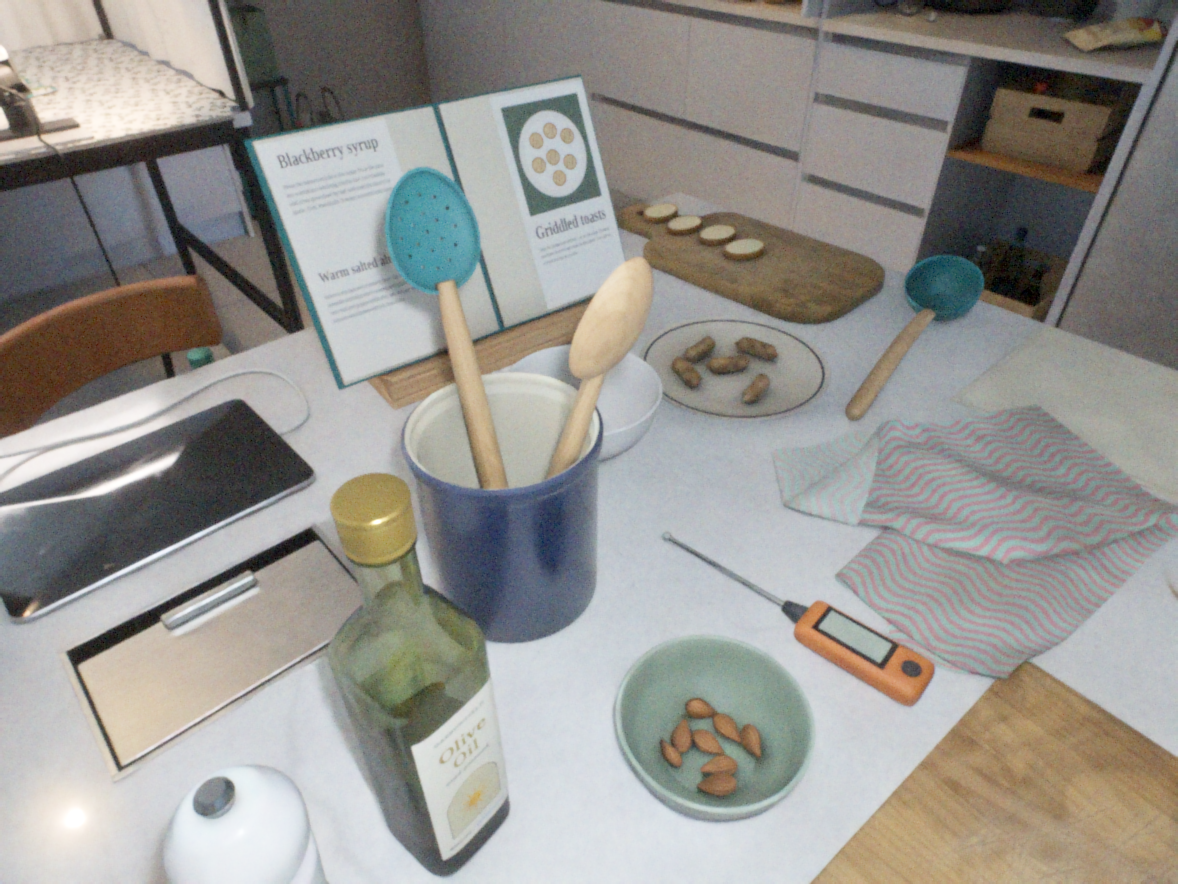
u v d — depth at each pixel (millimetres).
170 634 580
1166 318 1947
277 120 3808
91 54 2440
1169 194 1836
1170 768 470
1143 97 1864
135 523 664
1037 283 2511
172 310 1246
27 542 648
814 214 2734
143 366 2578
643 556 638
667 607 596
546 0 3279
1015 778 466
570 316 893
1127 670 549
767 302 940
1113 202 1927
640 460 735
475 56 3803
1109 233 1961
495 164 854
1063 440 747
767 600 601
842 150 2552
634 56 3047
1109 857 431
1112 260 1981
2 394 1068
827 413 790
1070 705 504
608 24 3078
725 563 631
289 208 751
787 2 2627
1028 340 893
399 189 498
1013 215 2806
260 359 883
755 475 716
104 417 798
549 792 484
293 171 747
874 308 960
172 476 712
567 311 909
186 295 1237
